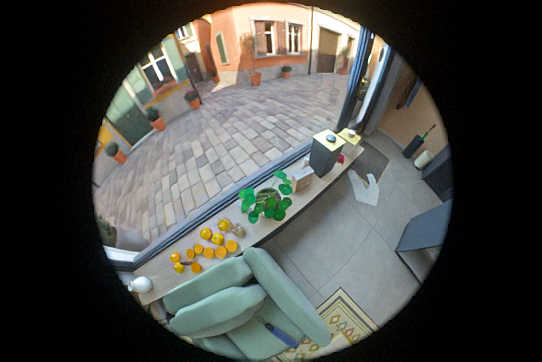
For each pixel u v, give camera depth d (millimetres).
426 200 1034
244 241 680
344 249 964
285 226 1083
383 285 679
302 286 833
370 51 467
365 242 960
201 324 219
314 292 789
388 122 1627
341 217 1137
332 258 937
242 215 769
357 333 464
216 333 226
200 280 364
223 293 332
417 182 1216
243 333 381
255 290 393
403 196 1143
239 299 300
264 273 468
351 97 811
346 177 1384
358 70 590
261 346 328
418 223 719
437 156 962
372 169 1413
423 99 816
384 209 1105
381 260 824
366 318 535
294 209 767
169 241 648
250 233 705
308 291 801
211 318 239
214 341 293
